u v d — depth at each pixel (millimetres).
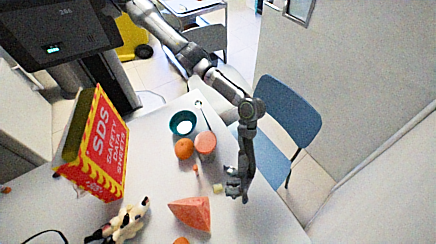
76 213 598
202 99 959
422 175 380
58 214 595
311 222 1102
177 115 842
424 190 332
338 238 524
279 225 596
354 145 1086
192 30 1338
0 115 1055
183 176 690
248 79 2071
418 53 696
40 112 1450
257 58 1564
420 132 604
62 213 597
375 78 854
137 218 548
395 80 791
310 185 1312
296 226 596
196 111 904
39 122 1381
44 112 1505
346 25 872
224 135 817
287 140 1555
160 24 786
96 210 606
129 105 1373
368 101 920
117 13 824
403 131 755
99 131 563
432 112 658
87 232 566
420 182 365
